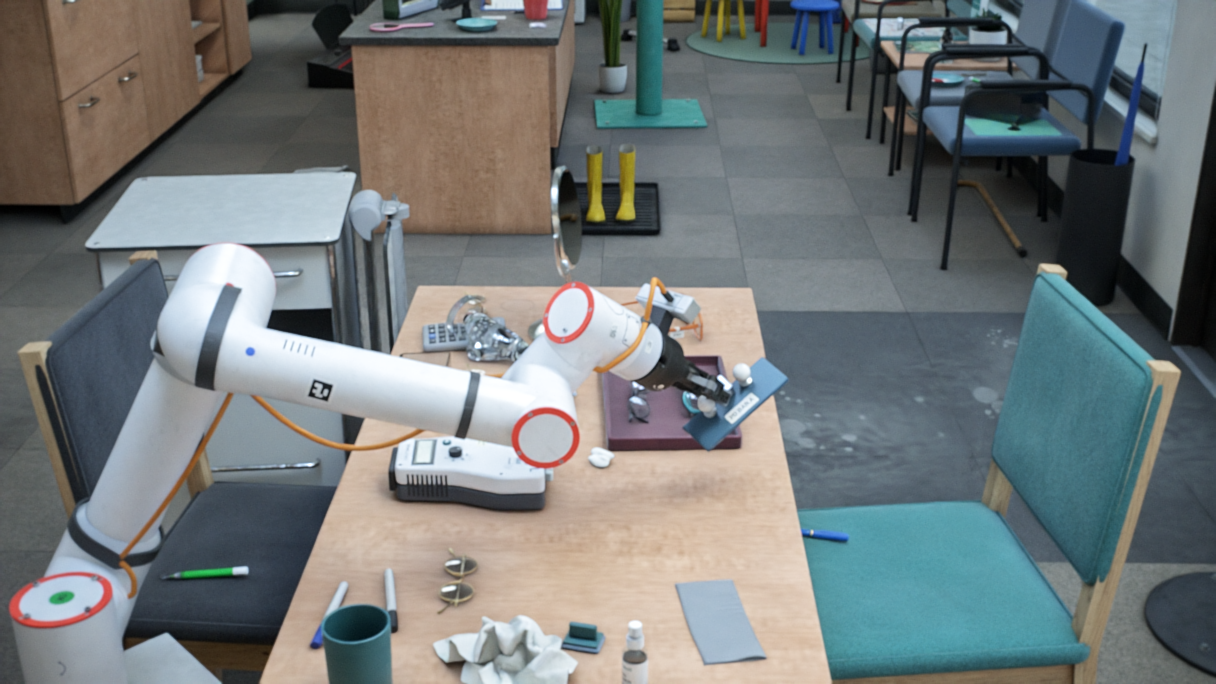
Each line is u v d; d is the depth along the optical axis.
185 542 2.336
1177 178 4.274
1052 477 2.173
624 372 1.749
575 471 2.010
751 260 4.996
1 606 3.014
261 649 2.167
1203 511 3.380
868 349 4.272
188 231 2.593
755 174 5.973
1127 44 8.485
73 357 2.051
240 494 2.479
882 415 3.858
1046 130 4.845
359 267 4.932
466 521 1.882
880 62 7.715
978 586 2.208
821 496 3.447
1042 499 2.200
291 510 2.423
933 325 4.445
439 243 5.165
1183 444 3.699
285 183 2.870
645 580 1.750
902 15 6.905
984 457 3.642
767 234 5.256
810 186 5.814
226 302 1.574
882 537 2.361
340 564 1.785
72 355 2.049
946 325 4.445
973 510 2.432
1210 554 3.203
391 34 4.995
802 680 1.565
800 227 5.330
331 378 1.563
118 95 5.731
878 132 6.603
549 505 1.921
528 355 1.716
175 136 6.544
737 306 2.589
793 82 7.554
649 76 6.771
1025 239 5.202
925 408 3.898
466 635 1.592
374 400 1.576
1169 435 3.747
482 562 1.789
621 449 2.062
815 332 4.394
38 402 2.017
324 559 1.795
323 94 7.307
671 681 1.564
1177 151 4.276
